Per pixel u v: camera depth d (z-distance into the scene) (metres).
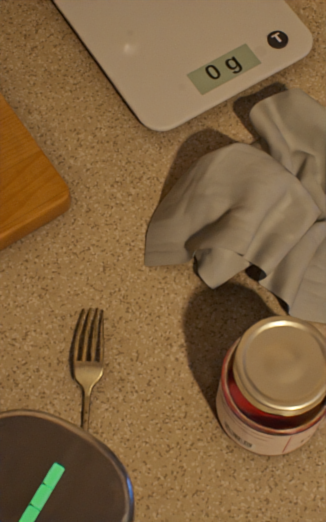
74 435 0.274
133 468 0.668
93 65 0.806
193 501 0.659
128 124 0.783
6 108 0.763
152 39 0.795
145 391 0.691
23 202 0.728
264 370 0.585
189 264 0.732
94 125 0.782
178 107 0.768
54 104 0.790
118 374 0.696
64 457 0.272
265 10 0.808
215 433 0.678
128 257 0.734
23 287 0.724
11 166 0.741
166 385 0.693
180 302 0.719
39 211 0.725
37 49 0.813
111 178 0.762
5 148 0.748
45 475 0.270
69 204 0.744
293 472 0.667
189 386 0.692
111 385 0.692
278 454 0.661
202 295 0.721
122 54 0.789
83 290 0.723
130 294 0.721
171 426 0.680
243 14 0.806
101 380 0.694
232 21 0.803
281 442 0.624
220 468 0.668
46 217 0.734
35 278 0.727
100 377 0.684
